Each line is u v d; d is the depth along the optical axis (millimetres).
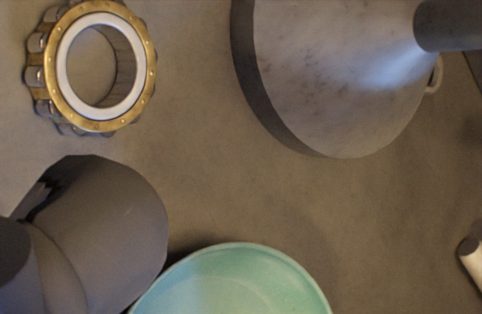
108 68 470
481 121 639
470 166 634
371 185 580
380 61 497
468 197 635
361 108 514
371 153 552
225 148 514
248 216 526
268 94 506
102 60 468
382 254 588
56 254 111
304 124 515
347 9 494
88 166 122
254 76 506
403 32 491
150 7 483
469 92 631
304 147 529
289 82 503
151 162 487
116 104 454
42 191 121
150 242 120
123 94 460
